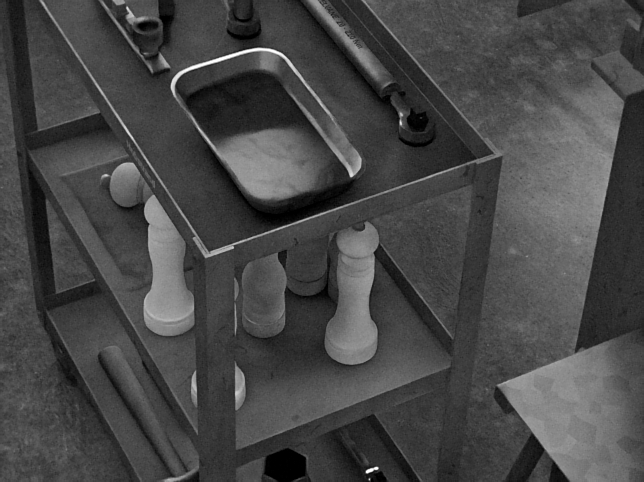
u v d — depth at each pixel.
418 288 2.875
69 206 2.314
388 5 3.409
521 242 2.959
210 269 1.765
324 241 2.161
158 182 1.830
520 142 3.138
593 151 3.128
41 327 2.787
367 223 2.022
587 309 2.270
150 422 2.436
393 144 1.921
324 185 1.848
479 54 3.311
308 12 2.082
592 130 3.168
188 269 2.239
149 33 1.971
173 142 1.912
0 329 2.781
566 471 2.091
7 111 3.151
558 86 3.253
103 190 2.337
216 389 1.899
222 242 1.806
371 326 2.126
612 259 2.171
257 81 1.965
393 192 1.832
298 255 2.164
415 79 1.993
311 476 2.402
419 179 1.842
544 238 2.968
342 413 2.054
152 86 1.977
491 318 2.833
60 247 2.914
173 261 2.082
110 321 2.603
